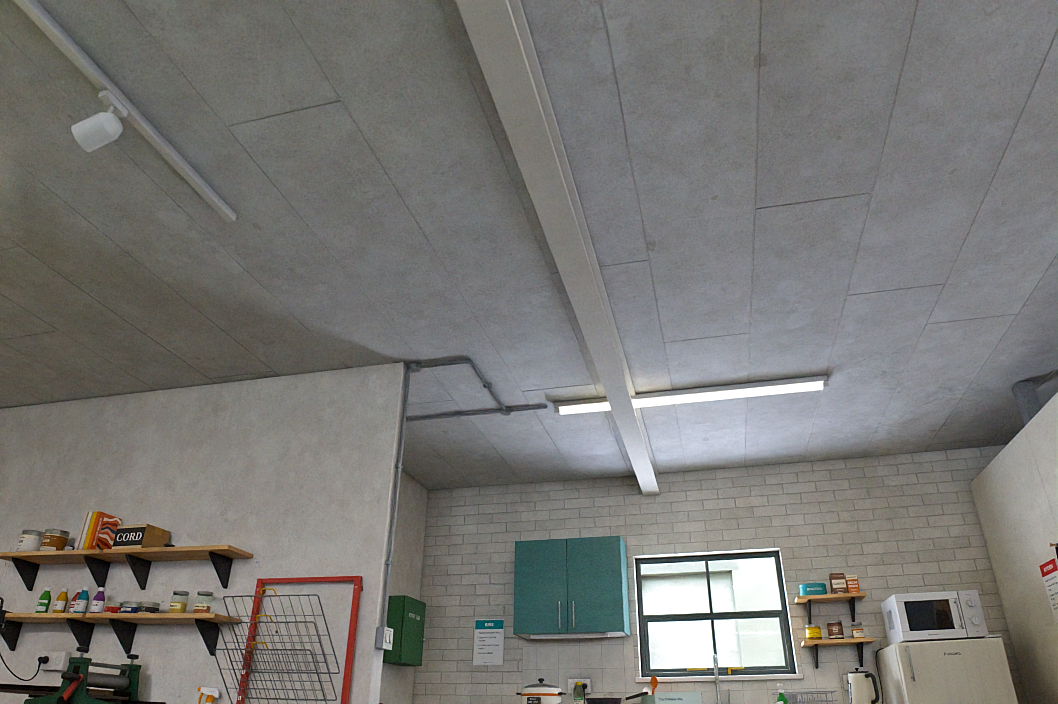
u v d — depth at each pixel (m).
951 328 3.268
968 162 2.298
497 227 2.640
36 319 3.252
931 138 2.207
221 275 2.926
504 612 4.953
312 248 2.760
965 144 2.226
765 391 3.760
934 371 3.666
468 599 5.060
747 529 4.809
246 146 2.269
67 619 3.191
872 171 2.348
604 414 4.188
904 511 4.605
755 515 4.840
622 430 3.986
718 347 3.452
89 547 3.338
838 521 4.683
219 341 3.433
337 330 3.330
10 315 3.220
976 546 4.393
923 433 4.443
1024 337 3.337
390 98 2.096
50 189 2.450
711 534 4.854
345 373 3.665
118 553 3.269
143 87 2.049
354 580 3.058
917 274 2.880
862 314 3.165
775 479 4.921
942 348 3.442
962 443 4.600
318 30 1.885
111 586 3.409
